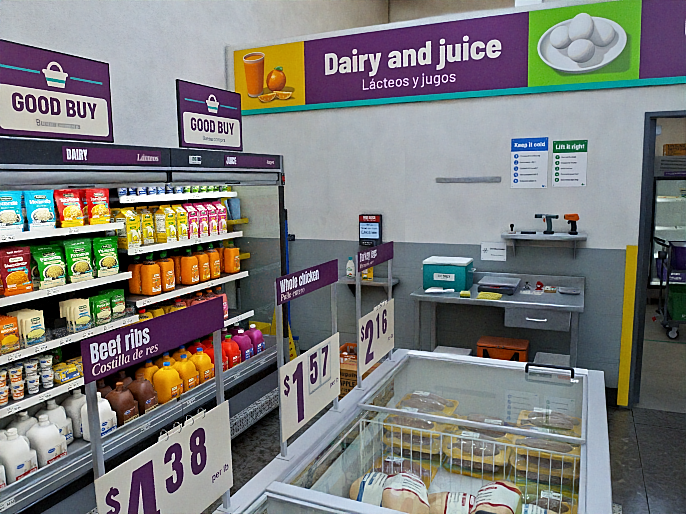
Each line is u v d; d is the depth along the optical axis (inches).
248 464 132.80
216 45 196.07
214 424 54.95
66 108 101.02
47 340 108.92
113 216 130.73
